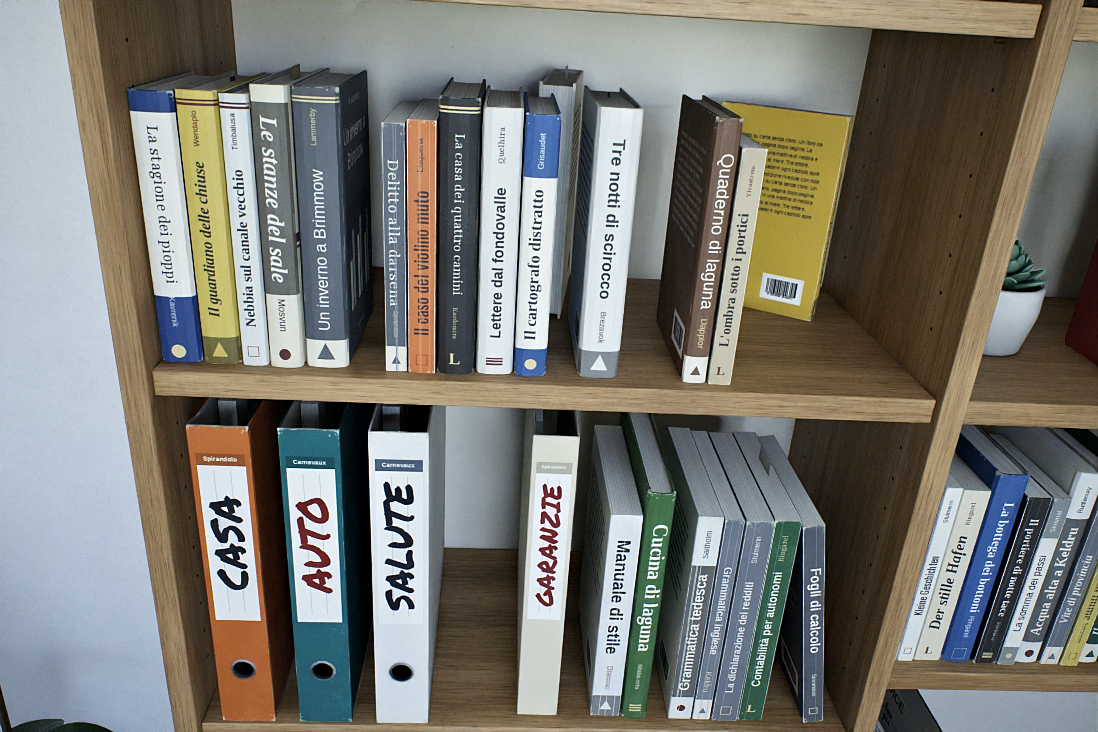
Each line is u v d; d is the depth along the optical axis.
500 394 0.692
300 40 0.850
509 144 0.629
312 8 0.838
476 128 0.621
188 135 0.618
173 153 0.625
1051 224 0.954
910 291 0.763
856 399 0.705
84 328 0.987
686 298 0.705
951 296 0.693
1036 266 0.973
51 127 0.896
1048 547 0.789
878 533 0.807
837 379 0.735
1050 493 0.776
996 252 0.649
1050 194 0.940
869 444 0.834
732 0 0.578
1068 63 0.884
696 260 0.677
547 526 0.765
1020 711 1.254
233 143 0.620
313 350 0.691
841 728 0.863
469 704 0.864
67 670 1.190
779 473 0.854
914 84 0.770
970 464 0.806
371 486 0.727
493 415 1.027
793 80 0.881
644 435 0.857
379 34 0.850
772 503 0.796
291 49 0.853
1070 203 0.945
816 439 0.972
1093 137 0.916
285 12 0.839
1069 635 0.837
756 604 0.805
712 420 1.040
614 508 0.774
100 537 1.103
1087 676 0.839
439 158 0.632
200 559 0.807
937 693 1.234
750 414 0.707
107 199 0.610
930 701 1.240
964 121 0.683
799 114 0.803
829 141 0.798
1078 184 0.936
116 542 1.107
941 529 0.780
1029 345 0.837
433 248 0.656
